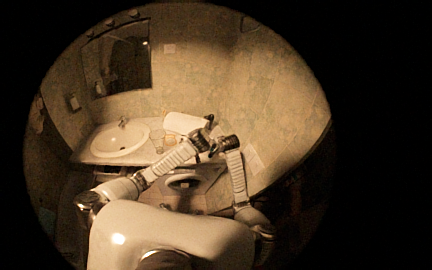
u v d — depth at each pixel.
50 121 0.265
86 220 0.113
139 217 0.113
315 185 0.435
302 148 0.148
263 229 0.121
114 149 0.796
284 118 0.214
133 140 0.844
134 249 0.075
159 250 0.081
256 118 0.382
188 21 0.217
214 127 0.833
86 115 0.690
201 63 0.528
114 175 0.816
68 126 0.470
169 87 0.696
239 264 0.054
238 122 0.552
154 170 0.377
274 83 0.204
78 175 0.851
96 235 0.073
